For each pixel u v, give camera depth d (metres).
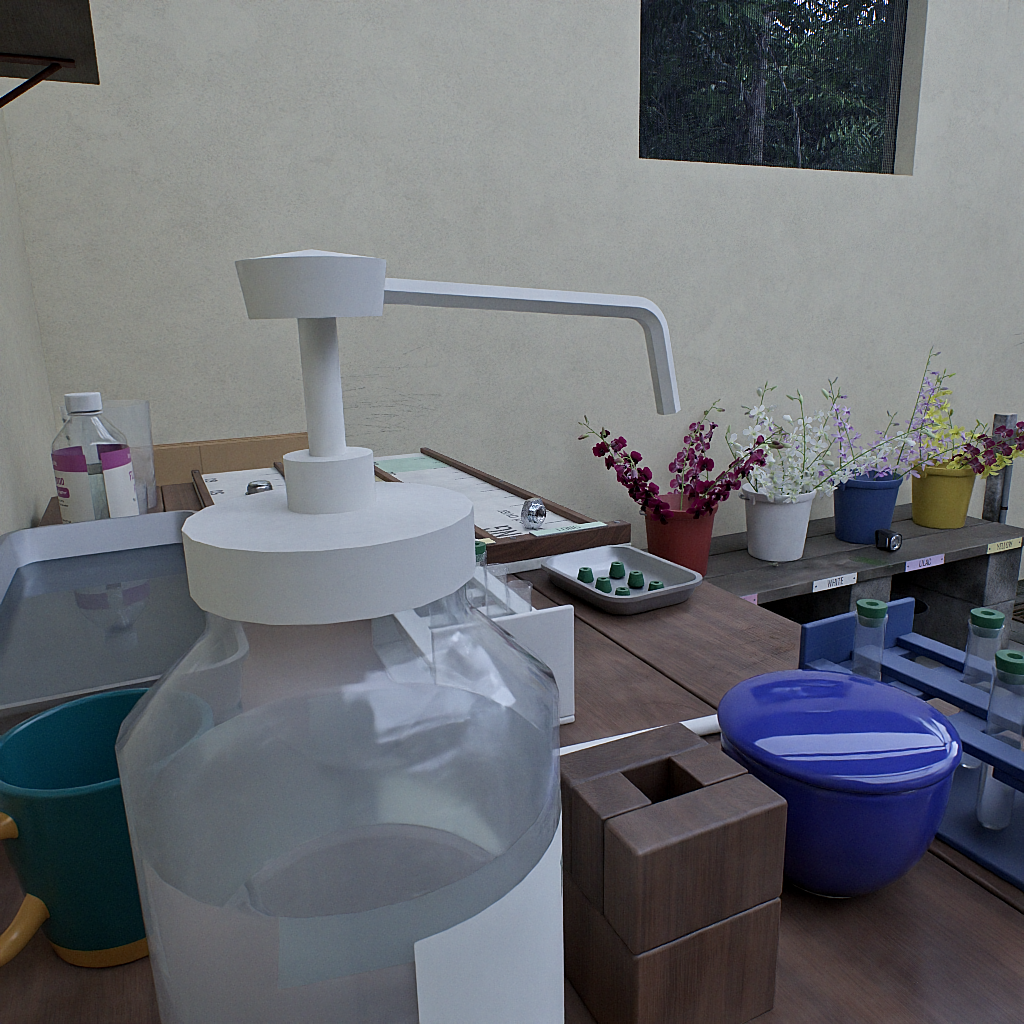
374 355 1.872
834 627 0.465
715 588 0.753
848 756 0.321
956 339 2.694
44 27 0.836
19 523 1.049
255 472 1.312
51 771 0.356
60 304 1.586
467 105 1.841
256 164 1.681
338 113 1.728
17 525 1.033
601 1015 0.293
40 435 1.377
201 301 1.692
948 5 2.376
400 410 1.927
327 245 1.776
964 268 2.639
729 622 0.672
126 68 1.550
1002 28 2.486
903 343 2.593
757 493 2.131
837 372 2.498
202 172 1.642
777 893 0.288
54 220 1.552
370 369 1.875
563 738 0.497
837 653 0.471
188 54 1.588
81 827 0.300
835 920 0.345
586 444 2.167
